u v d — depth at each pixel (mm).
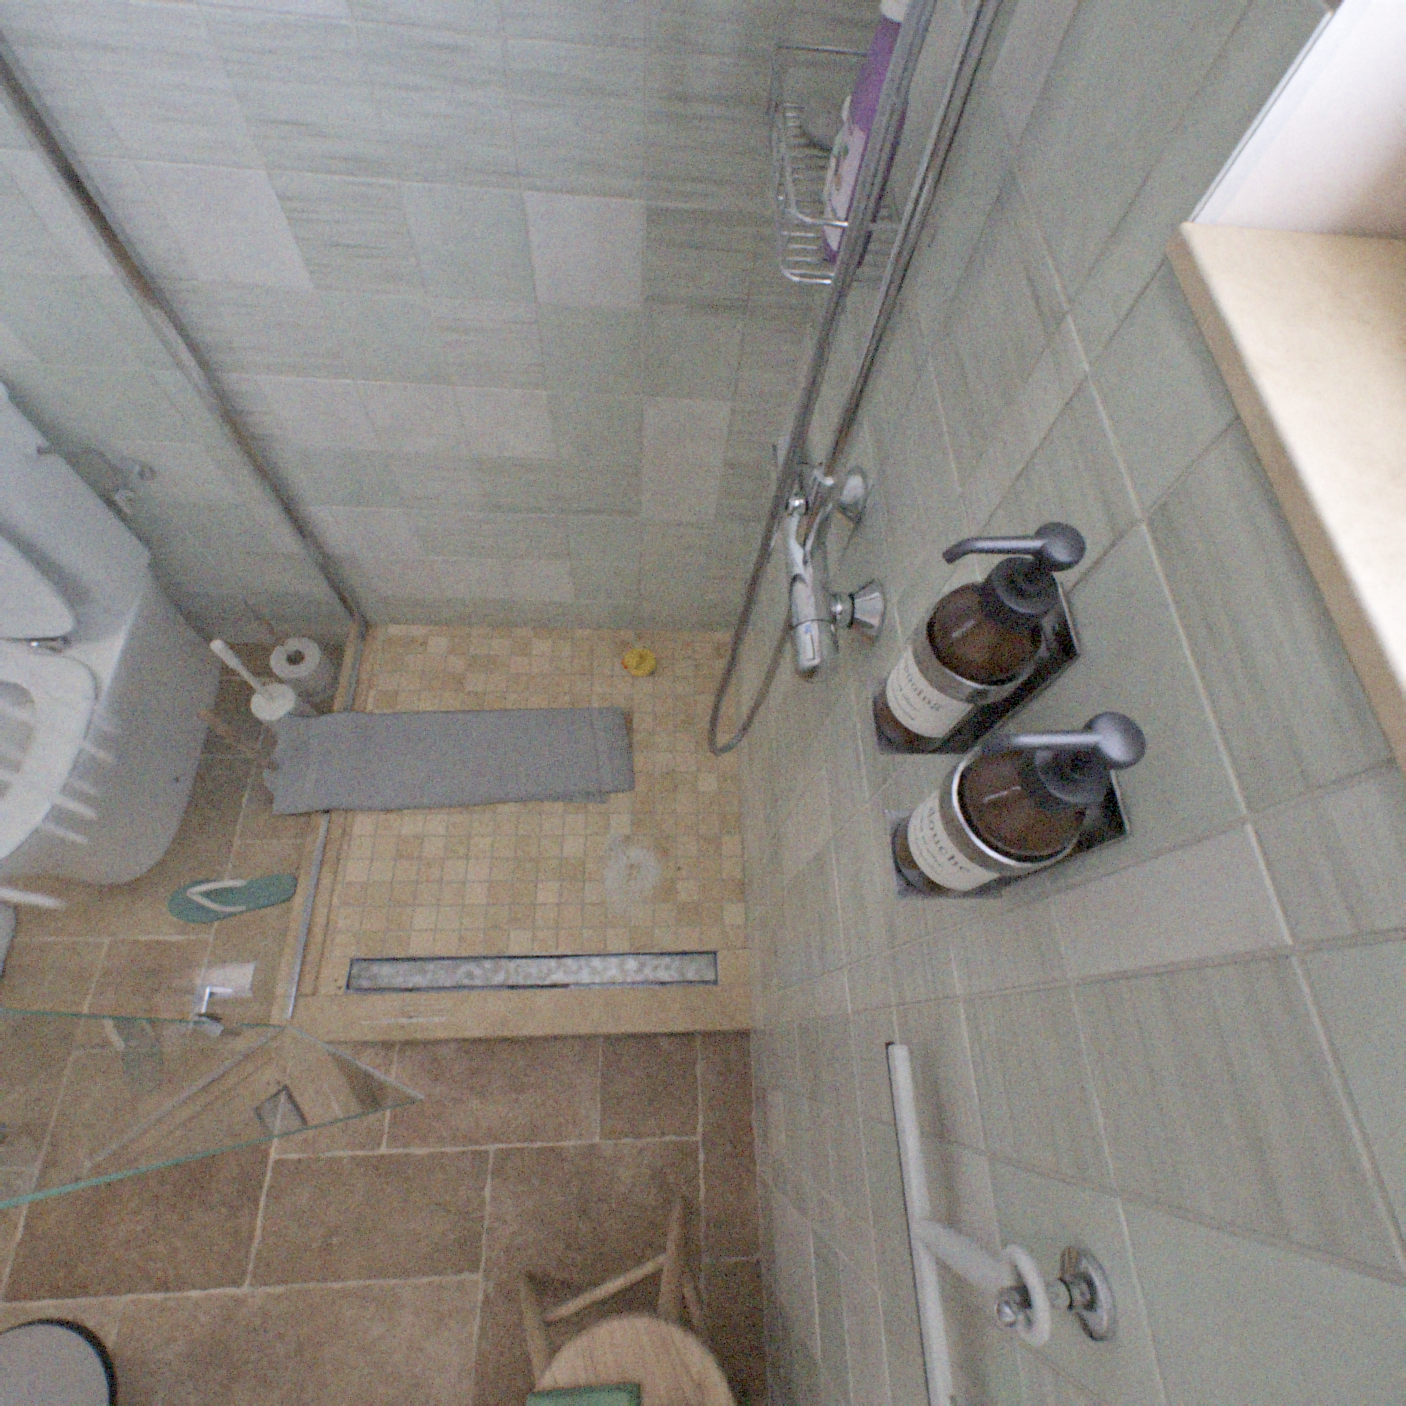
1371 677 232
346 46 756
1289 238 318
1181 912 320
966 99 393
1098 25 386
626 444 1266
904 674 455
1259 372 278
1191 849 315
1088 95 394
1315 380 279
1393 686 225
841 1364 825
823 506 681
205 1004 1107
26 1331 1219
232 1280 1310
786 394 1178
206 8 726
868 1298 734
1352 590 239
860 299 799
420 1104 1451
